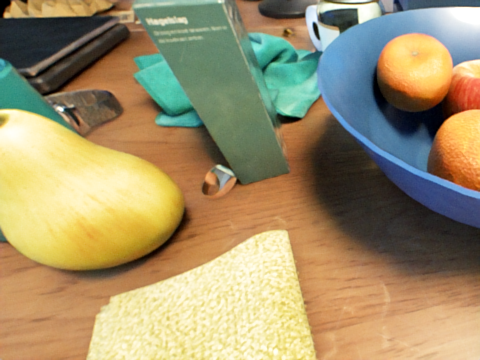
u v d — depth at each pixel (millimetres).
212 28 146
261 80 214
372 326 153
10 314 149
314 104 316
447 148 129
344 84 180
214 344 136
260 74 220
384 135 214
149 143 255
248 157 207
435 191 106
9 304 153
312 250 185
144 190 150
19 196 119
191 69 155
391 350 145
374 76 224
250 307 145
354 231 197
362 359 142
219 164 239
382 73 199
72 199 127
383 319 156
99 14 503
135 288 162
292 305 148
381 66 200
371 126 202
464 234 199
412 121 256
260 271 156
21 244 126
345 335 149
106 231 137
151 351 133
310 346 137
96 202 133
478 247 192
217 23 146
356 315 157
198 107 169
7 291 158
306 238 191
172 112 275
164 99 271
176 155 245
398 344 148
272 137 205
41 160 119
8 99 151
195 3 137
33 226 123
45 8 448
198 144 257
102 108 262
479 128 130
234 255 165
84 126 251
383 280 172
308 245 187
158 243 166
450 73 201
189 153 248
